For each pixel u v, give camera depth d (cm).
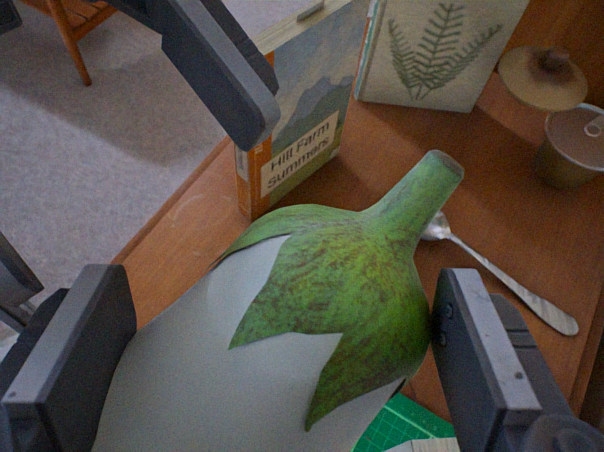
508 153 55.3
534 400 7.6
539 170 53.4
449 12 46.7
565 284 47.5
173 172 134.5
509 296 46.4
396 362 9.6
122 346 10.7
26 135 136.9
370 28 49.6
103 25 161.3
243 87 11.5
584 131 50.1
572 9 58.8
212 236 47.2
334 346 9.2
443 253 48.2
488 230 49.9
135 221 126.1
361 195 50.9
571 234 50.5
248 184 42.7
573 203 52.5
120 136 139.2
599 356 56.9
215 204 49.0
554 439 6.9
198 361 9.5
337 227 10.2
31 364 8.1
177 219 47.8
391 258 10.2
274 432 9.2
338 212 10.9
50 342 8.5
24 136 136.7
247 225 48.1
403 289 9.9
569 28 60.6
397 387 11.0
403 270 10.3
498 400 7.6
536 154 54.2
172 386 9.4
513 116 58.2
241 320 9.4
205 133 142.1
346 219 10.6
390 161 53.4
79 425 8.7
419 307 10.2
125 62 153.7
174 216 48.0
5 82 145.9
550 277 47.8
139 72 152.1
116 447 9.1
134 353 10.4
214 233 47.4
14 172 130.6
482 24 47.5
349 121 55.8
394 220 10.5
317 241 9.7
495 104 59.0
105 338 9.8
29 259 118.7
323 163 52.2
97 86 147.9
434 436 39.4
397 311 9.6
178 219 47.8
